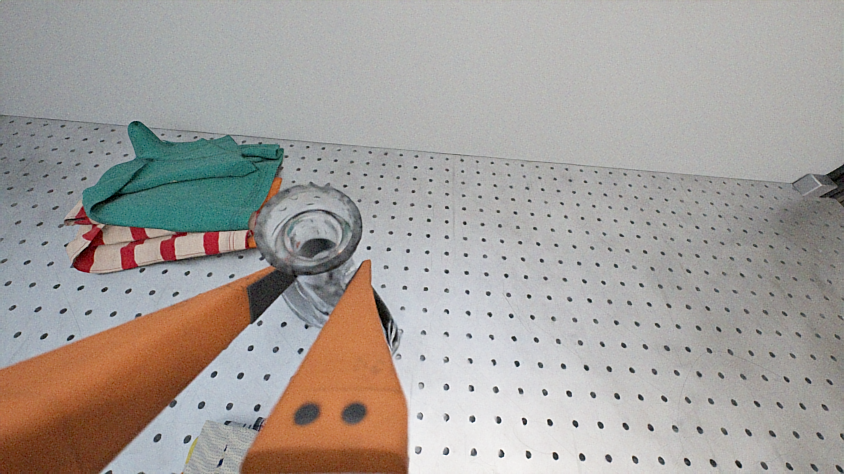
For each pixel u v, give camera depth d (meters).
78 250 0.303
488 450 0.256
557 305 0.337
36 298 0.298
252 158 0.413
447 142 0.450
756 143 0.428
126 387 0.066
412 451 0.252
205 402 0.260
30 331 0.281
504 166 0.463
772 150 0.437
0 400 0.052
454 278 0.347
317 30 0.326
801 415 0.291
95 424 0.060
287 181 0.412
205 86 0.388
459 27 0.317
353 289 0.111
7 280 0.306
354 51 0.343
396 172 0.438
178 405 0.257
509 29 0.317
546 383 0.290
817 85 0.354
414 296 0.330
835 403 0.300
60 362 0.063
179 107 0.418
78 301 0.300
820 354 0.328
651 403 0.287
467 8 0.302
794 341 0.335
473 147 0.456
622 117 0.401
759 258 0.398
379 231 0.376
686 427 0.278
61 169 0.393
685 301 0.353
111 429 0.063
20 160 0.398
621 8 0.297
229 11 0.314
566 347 0.311
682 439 0.272
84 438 0.058
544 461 0.255
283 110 0.414
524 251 0.376
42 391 0.054
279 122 0.432
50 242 0.334
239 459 0.223
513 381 0.289
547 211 0.417
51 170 0.391
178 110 0.422
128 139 0.434
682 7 0.294
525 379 0.290
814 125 0.399
